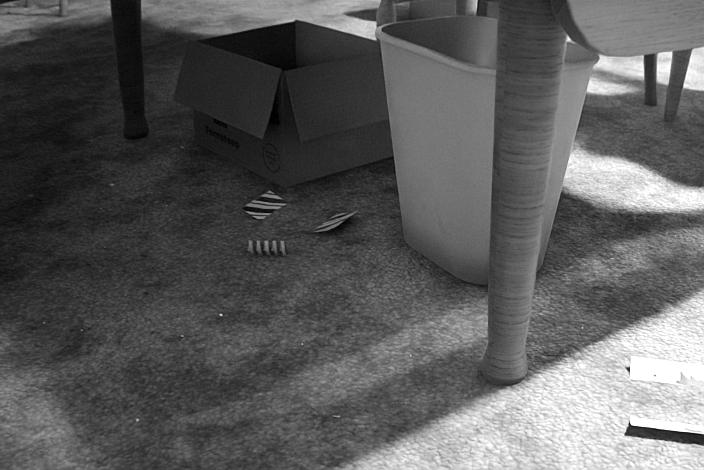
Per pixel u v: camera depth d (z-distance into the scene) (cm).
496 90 79.4
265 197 131.2
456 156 103.9
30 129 159.7
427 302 110.3
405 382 96.3
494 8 222.0
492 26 116.1
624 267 121.6
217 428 87.7
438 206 111.7
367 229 126.2
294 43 157.8
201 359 97.3
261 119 129.2
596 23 67.5
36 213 127.3
